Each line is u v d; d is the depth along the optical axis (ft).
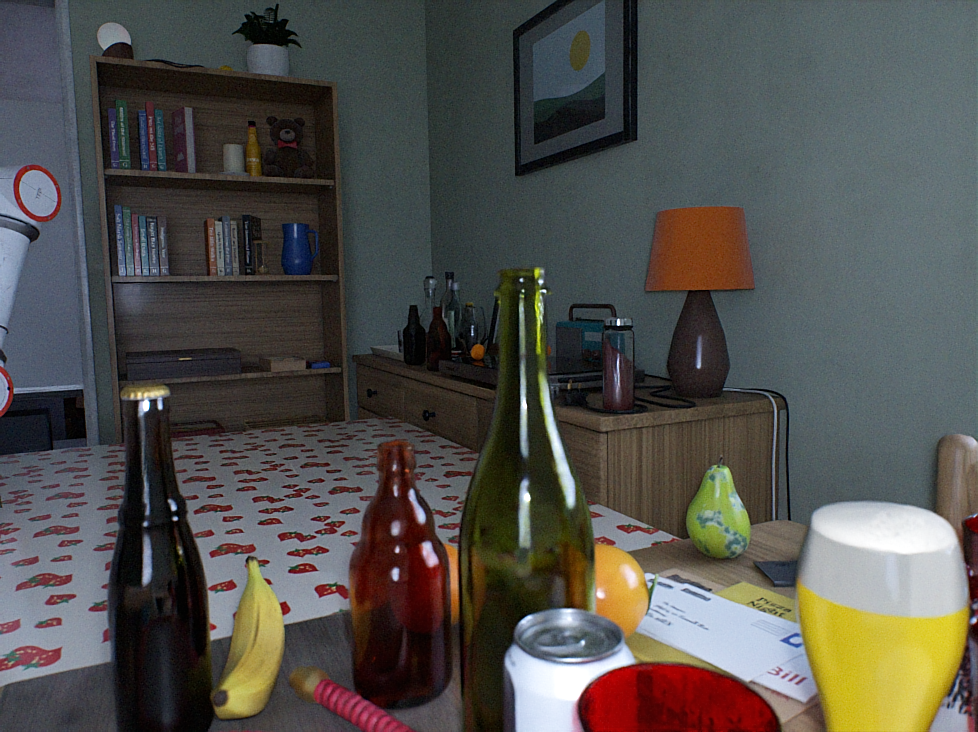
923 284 4.003
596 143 6.518
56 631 2.482
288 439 5.707
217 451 5.314
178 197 8.828
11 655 2.320
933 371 3.982
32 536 3.483
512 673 1.155
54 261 9.441
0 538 3.462
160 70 7.858
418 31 10.066
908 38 3.995
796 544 2.755
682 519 4.612
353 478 4.465
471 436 5.912
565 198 7.178
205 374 8.268
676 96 5.673
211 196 8.990
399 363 7.709
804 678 1.789
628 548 3.175
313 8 9.427
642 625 2.081
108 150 8.463
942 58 3.838
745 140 5.076
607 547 1.992
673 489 4.560
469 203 9.167
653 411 4.414
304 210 9.498
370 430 6.019
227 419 9.281
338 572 2.962
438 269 10.206
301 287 9.559
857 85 4.286
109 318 7.762
